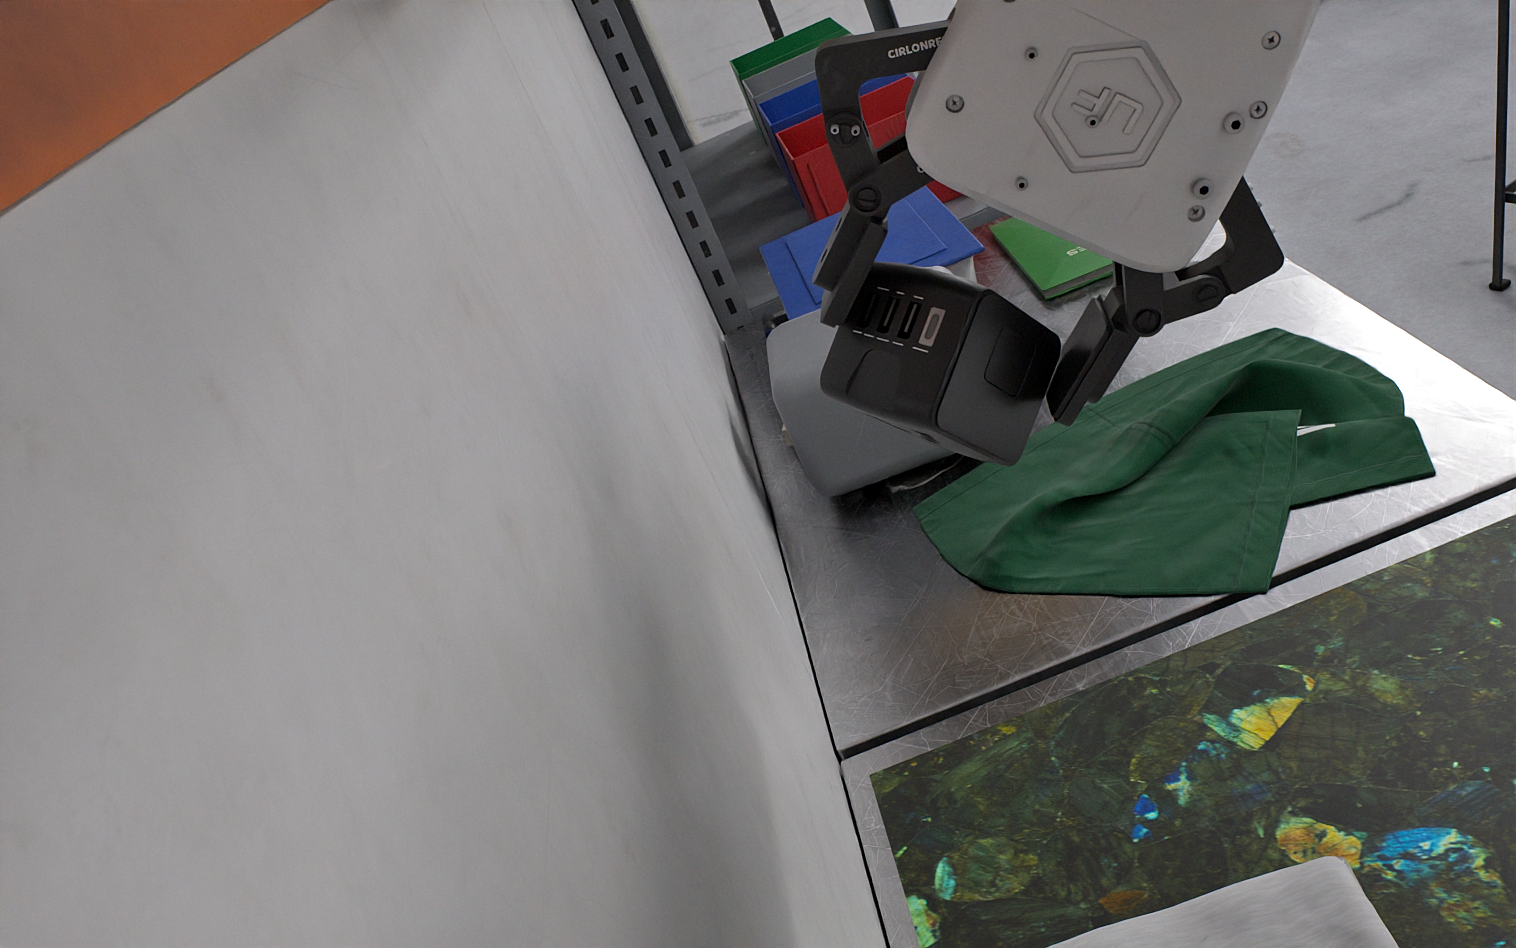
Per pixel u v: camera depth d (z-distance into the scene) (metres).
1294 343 0.988
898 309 0.428
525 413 0.374
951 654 0.844
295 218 0.251
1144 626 0.795
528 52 0.758
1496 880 0.560
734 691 0.535
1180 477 0.896
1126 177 0.387
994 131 0.384
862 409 0.435
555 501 0.366
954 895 0.674
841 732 0.822
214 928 0.136
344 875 0.167
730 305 1.508
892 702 0.827
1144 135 0.382
